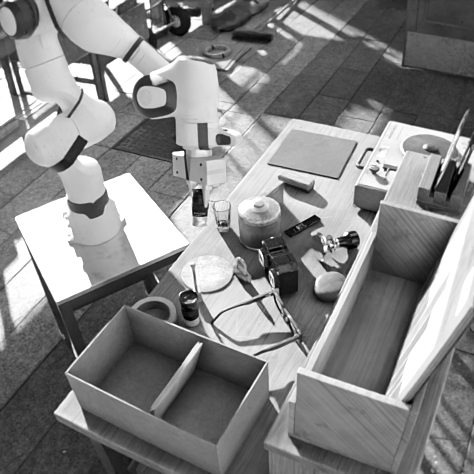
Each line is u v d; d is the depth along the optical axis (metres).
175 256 1.596
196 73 1.084
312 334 1.164
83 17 1.130
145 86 1.116
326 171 1.590
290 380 1.082
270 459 0.762
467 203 1.078
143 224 1.670
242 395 1.059
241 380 1.058
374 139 1.714
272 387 1.072
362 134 1.739
